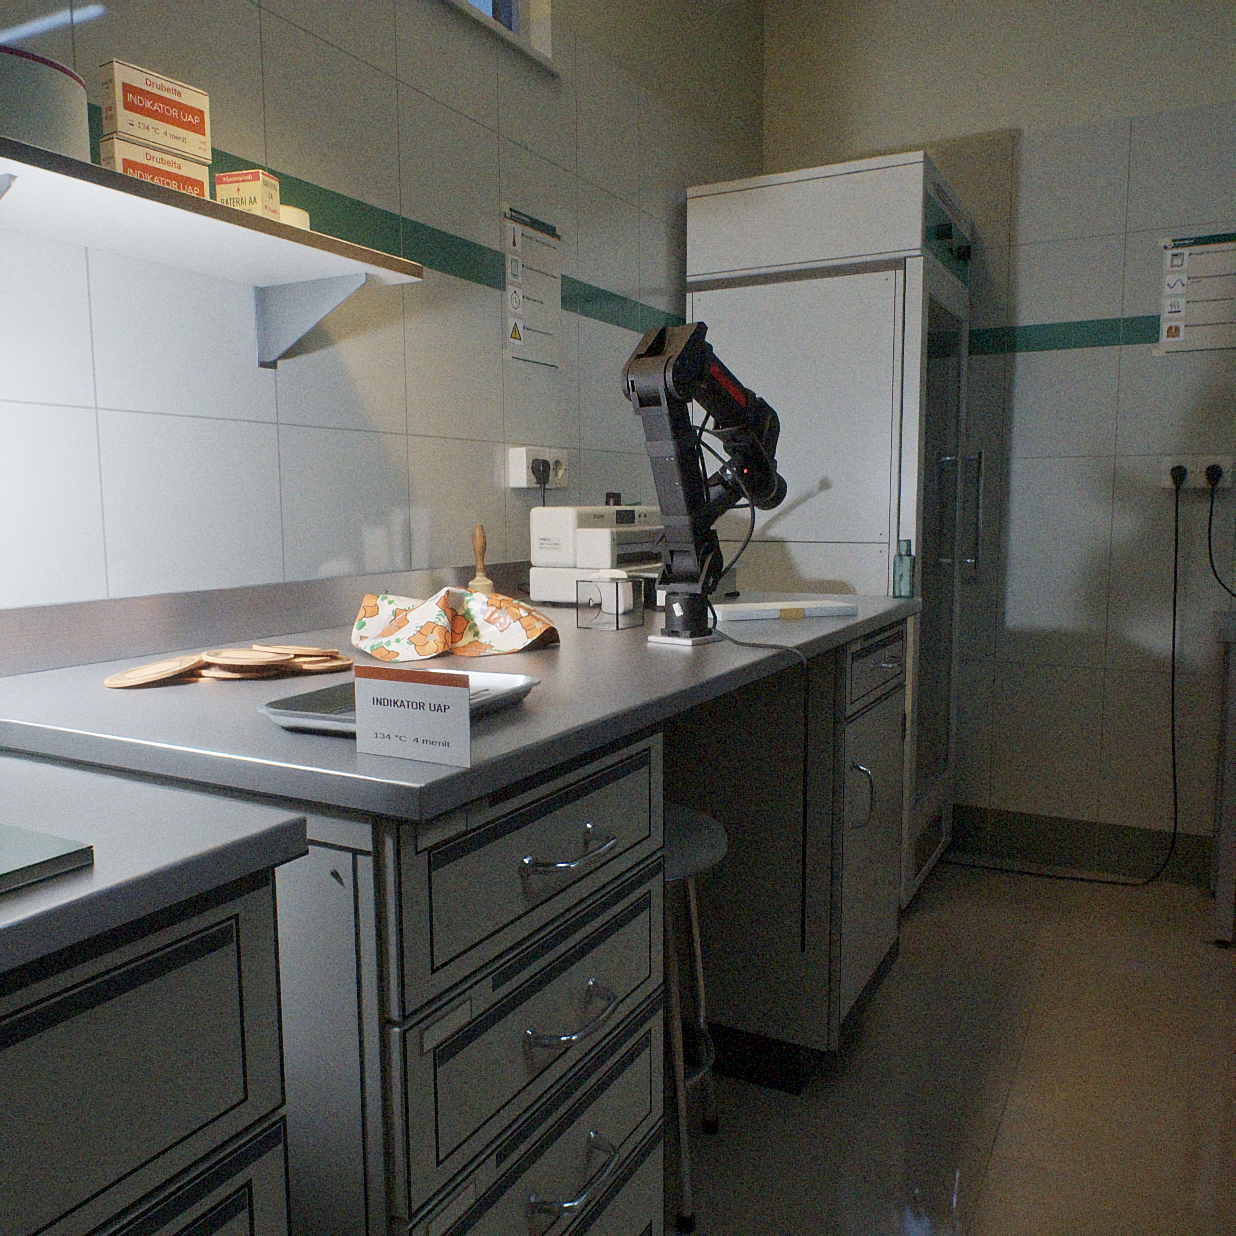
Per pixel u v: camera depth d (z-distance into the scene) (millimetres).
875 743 1965
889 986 2308
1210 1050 2033
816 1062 1968
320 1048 809
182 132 1267
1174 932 2588
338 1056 801
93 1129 626
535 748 857
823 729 1788
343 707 953
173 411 1413
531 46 2096
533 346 2176
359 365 1724
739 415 1510
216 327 1468
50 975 597
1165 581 2851
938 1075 1950
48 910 563
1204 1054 2019
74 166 1022
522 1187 929
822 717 1787
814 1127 1790
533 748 854
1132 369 2836
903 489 2534
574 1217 1017
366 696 817
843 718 1772
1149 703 2901
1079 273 2873
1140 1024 2135
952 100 2982
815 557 2654
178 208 1129
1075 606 2966
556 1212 932
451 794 760
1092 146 2826
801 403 2629
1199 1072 1955
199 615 1433
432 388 1893
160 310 1387
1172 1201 1596
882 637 1973
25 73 1007
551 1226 977
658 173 2640
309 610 1614
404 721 801
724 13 2950
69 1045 610
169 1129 675
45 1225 601
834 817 1797
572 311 2307
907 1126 1791
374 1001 776
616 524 2069
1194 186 2724
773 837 1853
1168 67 2724
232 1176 723
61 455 1275
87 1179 624
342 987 791
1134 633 2900
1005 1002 2232
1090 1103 1857
